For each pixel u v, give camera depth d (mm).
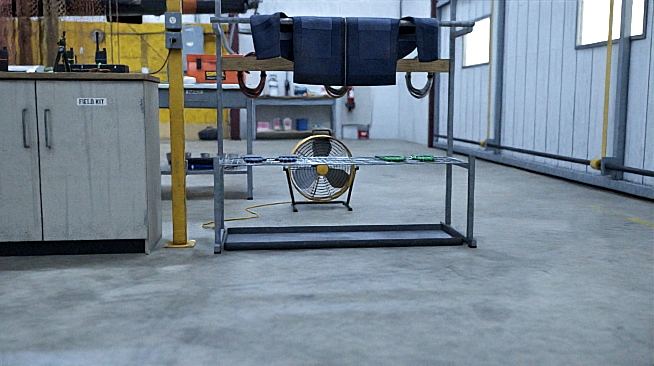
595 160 5782
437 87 11274
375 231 3935
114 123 3229
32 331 2225
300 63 3422
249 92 3802
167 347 2079
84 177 3242
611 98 5871
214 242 3640
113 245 3356
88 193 3253
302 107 14132
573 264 3167
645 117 5358
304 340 2141
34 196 3227
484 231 3974
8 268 3067
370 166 8052
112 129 3231
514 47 8034
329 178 4745
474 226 4135
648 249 3501
